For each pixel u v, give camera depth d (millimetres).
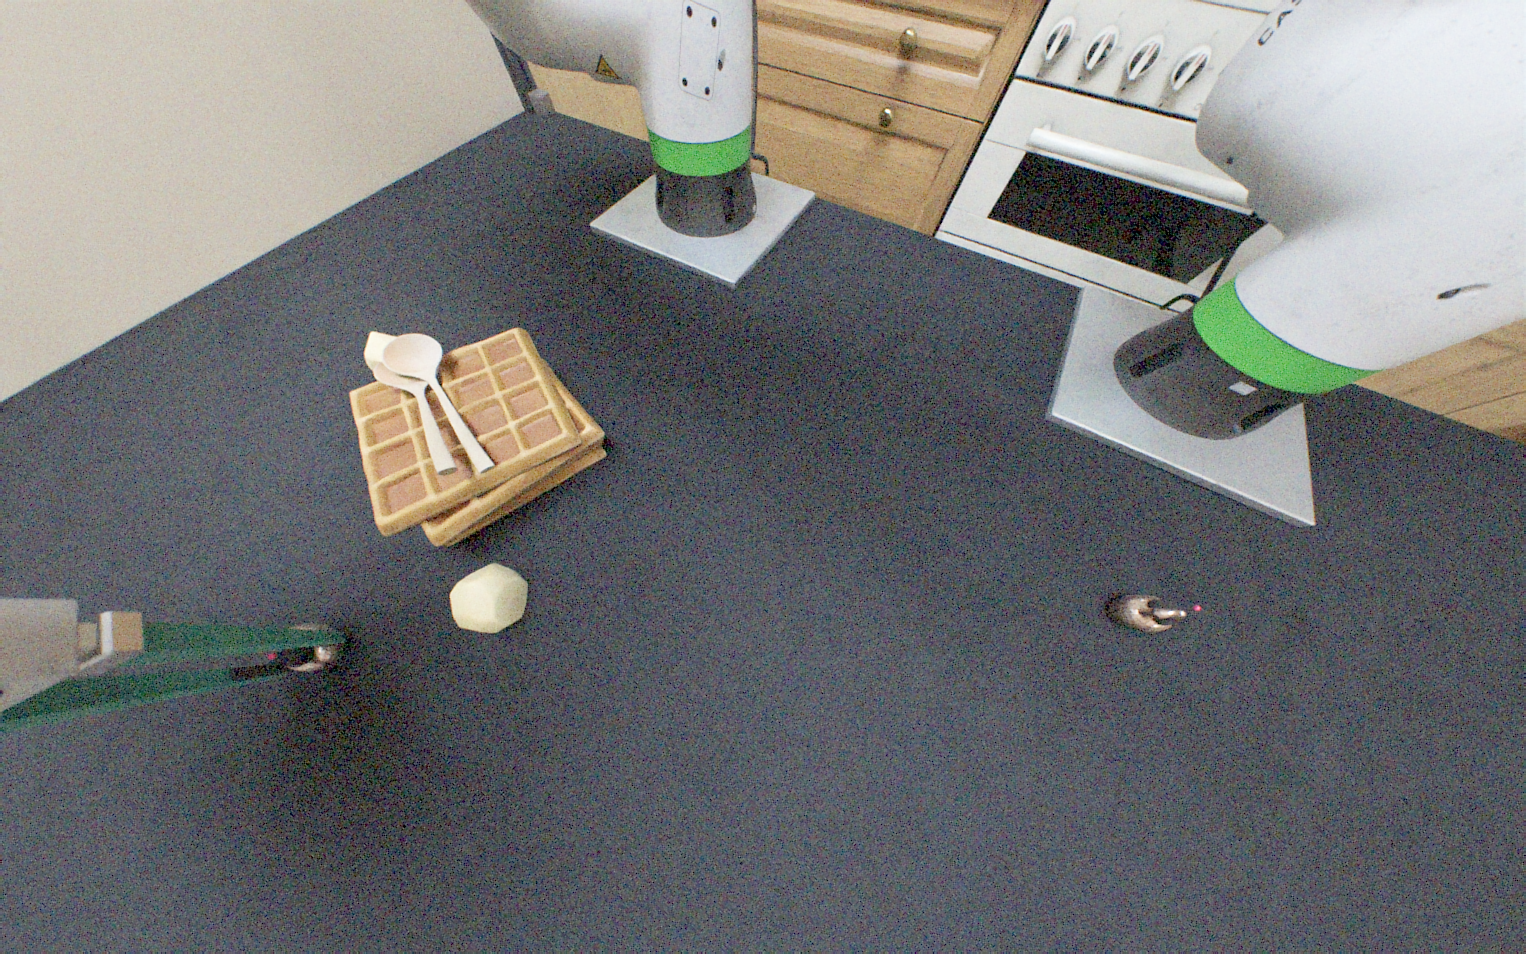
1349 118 221
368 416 279
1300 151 243
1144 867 224
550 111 605
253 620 276
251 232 437
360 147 478
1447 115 193
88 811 230
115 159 348
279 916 211
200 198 397
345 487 322
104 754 242
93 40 315
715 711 255
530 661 266
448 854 223
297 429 346
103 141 339
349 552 298
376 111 475
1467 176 190
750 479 329
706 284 437
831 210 504
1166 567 301
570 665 266
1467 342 537
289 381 370
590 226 482
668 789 237
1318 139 234
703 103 342
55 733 246
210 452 335
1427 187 201
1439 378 581
